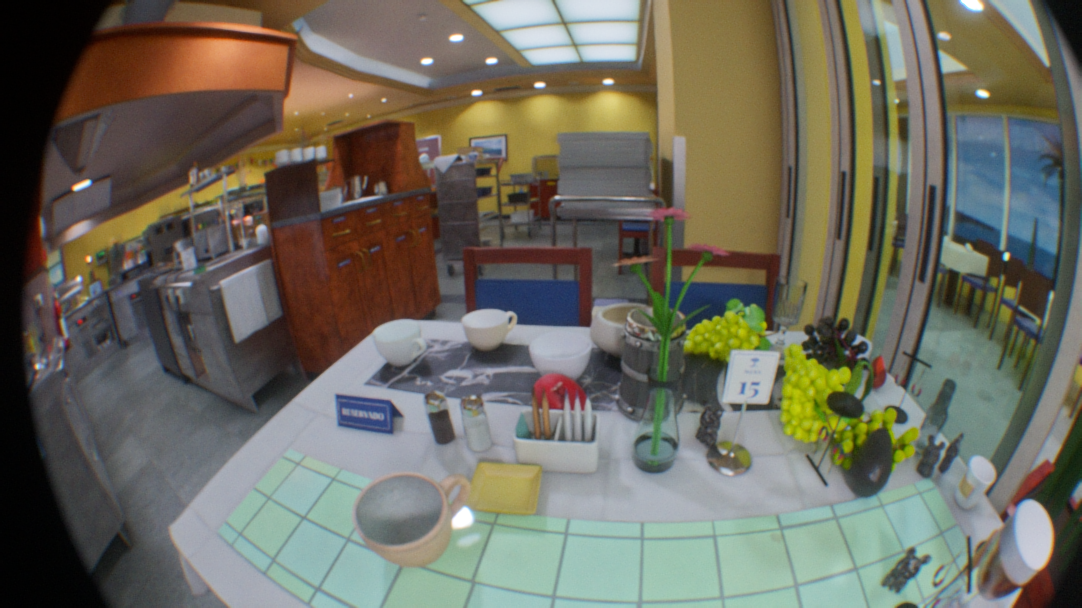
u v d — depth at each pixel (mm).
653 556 329
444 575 300
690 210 1490
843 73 751
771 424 522
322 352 1810
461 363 735
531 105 7249
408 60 4907
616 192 1558
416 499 358
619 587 296
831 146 934
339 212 1640
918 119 482
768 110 1278
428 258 2735
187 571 187
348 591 252
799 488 389
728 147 1369
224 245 1640
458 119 7507
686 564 314
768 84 1233
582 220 7546
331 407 569
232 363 1401
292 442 463
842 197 910
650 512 393
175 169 2587
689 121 1355
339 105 5432
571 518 390
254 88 1267
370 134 2129
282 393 1794
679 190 1464
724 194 1444
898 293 660
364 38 3467
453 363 735
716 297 1085
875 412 418
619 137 1482
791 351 547
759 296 1066
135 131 1038
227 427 1378
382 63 4705
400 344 680
